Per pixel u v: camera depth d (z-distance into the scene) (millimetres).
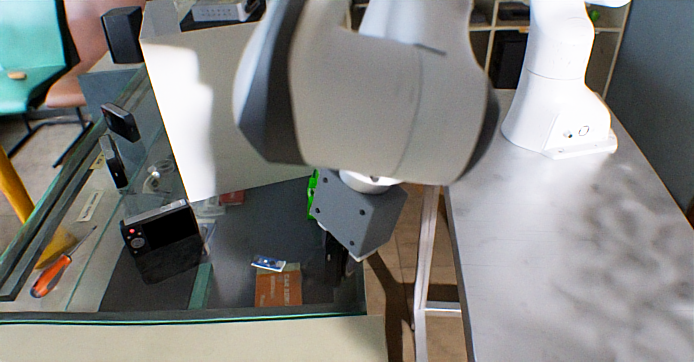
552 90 771
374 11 346
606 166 792
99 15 2414
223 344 523
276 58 243
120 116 845
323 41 238
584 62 747
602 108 812
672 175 2075
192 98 629
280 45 237
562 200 721
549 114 788
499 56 2574
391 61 275
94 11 2401
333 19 226
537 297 572
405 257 1892
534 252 633
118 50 1429
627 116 2441
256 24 598
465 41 312
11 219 2137
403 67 276
